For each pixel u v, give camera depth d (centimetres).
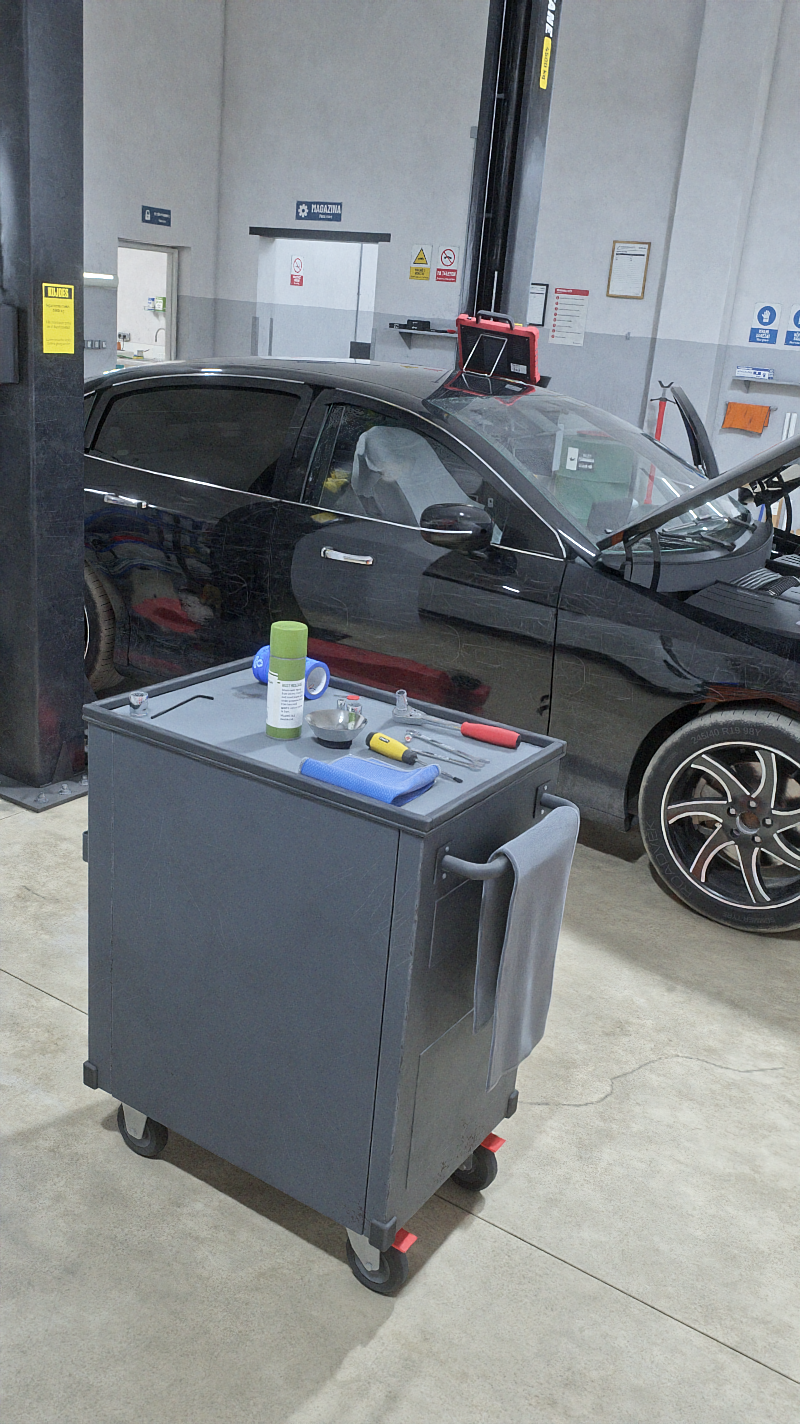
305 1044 199.8
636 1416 193.0
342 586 403.2
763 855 355.2
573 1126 261.6
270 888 196.0
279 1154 209.6
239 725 211.9
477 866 180.3
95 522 460.5
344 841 184.9
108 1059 230.2
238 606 431.4
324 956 192.8
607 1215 236.2
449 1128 212.0
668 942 344.4
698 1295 218.5
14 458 374.6
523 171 576.0
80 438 384.5
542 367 954.3
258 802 193.0
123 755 208.1
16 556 384.7
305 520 410.2
